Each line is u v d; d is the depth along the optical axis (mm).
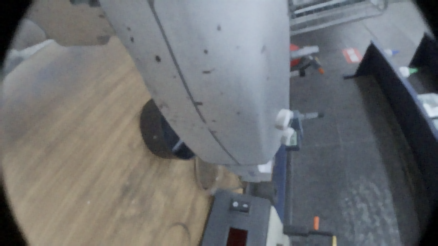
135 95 227
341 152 751
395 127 724
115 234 182
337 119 877
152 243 221
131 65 226
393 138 696
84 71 174
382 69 807
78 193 157
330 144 798
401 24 1251
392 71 698
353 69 1087
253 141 56
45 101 142
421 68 874
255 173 109
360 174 658
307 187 707
